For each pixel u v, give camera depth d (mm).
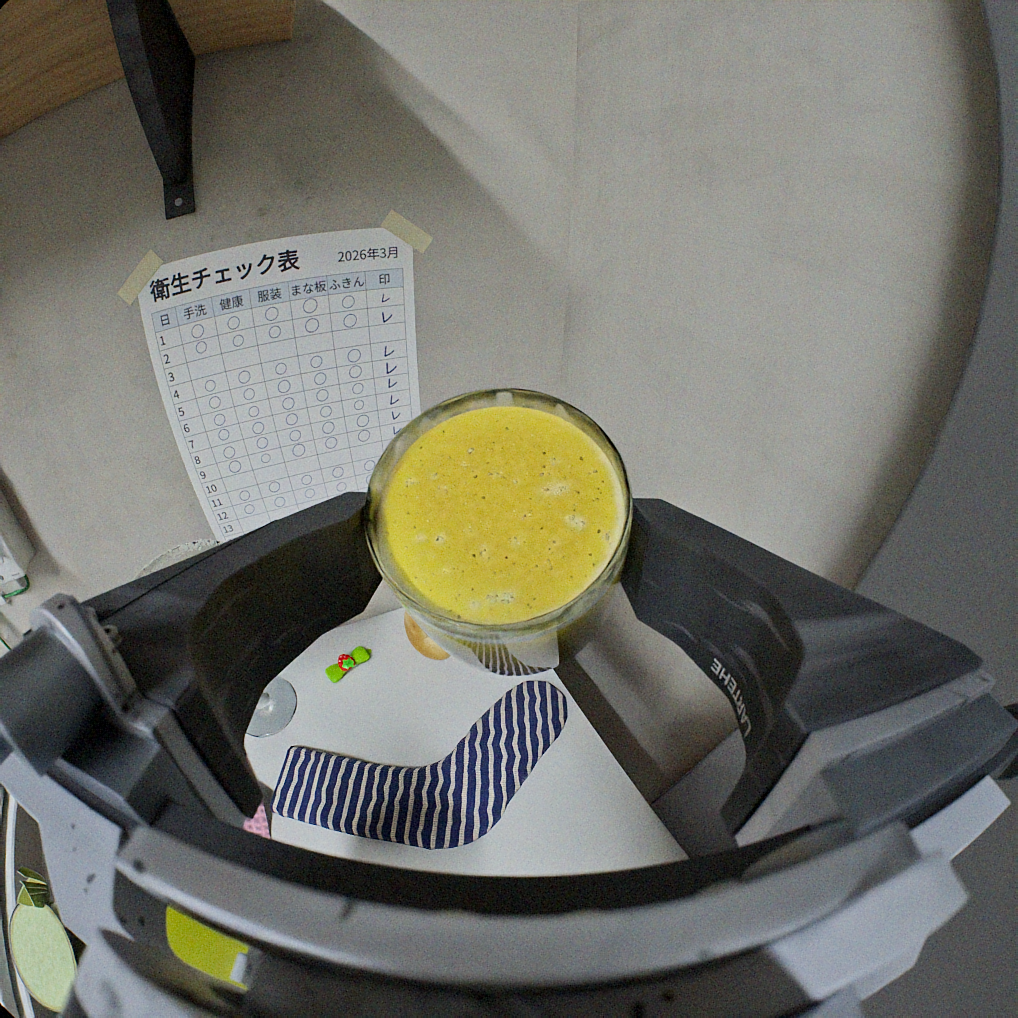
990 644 76
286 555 71
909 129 67
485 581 93
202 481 267
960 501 87
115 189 122
